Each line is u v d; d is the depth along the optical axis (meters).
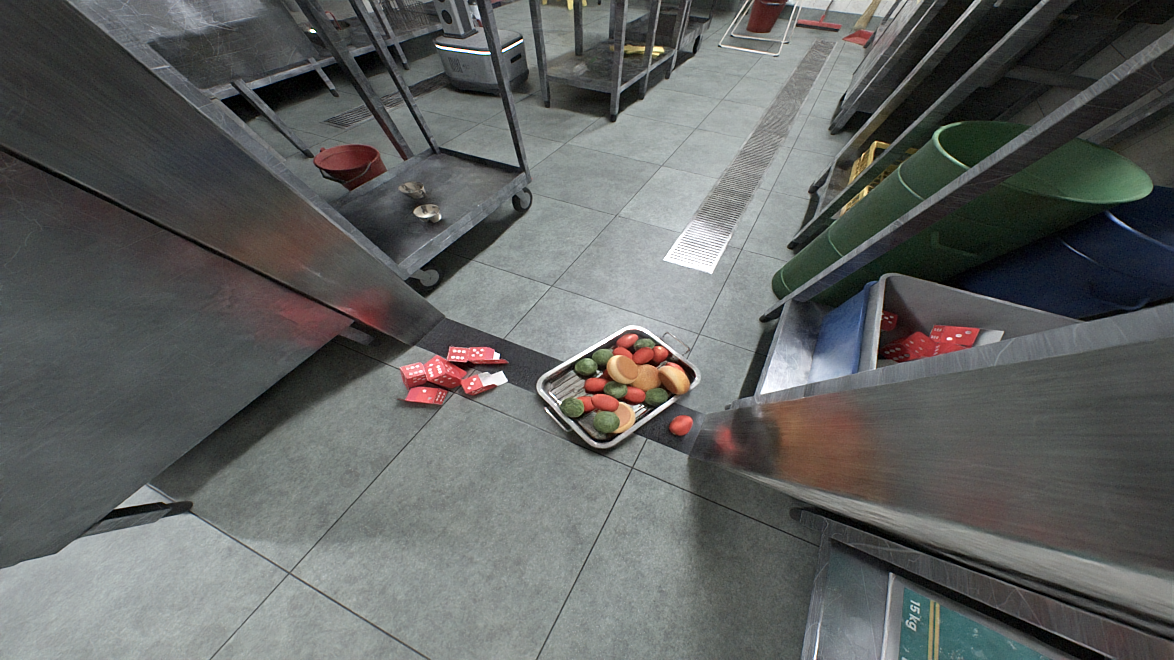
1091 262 0.568
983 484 0.200
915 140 0.719
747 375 0.866
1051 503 0.169
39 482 0.445
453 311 0.961
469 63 1.638
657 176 1.399
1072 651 0.478
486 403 0.803
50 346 0.391
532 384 0.835
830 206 0.941
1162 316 0.192
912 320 0.689
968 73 0.601
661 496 0.696
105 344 0.430
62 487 0.469
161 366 0.494
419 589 0.598
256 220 0.439
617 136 1.591
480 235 1.155
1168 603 0.209
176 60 0.637
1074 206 0.477
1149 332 0.193
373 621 0.572
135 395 0.485
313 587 0.596
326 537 0.640
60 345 0.397
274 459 0.718
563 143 1.539
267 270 0.482
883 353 0.659
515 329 0.931
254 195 0.423
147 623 0.563
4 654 0.538
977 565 0.519
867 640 0.479
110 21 0.317
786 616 0.590
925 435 0.252
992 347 0.275
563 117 1.691
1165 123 0.807
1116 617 0.436
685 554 0.639
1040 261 0.626
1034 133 0.367
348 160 1.169
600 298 1.004
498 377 0.842
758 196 1.334
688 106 1.806
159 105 0.322
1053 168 0.610
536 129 1.610
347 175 1.070
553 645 0.561
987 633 0.388
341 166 1.166
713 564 0.631
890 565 0.532
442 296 0.992
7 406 0.387
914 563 0.417
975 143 0.643
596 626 0.576
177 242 0.438
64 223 0.354
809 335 0.743
